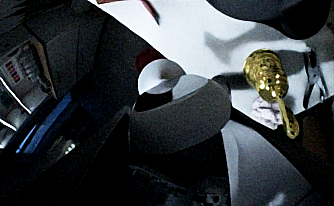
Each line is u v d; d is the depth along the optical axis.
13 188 0.778
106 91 2.088
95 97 2.431
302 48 0.093
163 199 4.694
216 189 5.141
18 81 0.724
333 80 0.074
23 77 0.773
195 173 3.785
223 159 2.333
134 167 2.483
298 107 0.151
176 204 4.030
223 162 2.444
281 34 0.102
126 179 0.061
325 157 0.132
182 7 0.140
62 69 0.931
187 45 0.181
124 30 1.131
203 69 0.200
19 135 1.251
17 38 0.410
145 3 0.145
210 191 6.090
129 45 1.250
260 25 0.111
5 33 0.343
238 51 0.153
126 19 0.180
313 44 0.077
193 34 0.164
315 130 0.203
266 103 0.159
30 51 0.546
